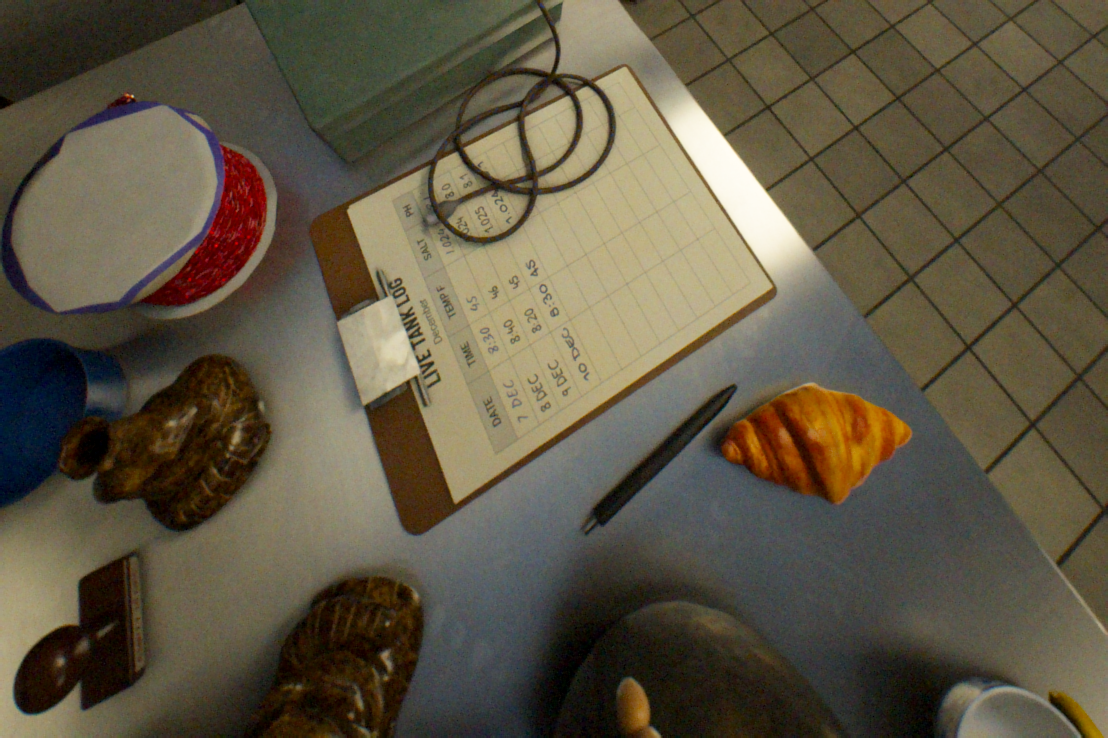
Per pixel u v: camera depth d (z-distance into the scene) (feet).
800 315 1.492
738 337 1.465
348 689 0.997
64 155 1.334
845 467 1.240
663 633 1.010
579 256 1.538
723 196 1.639
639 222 1.584
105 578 1.182
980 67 5.095
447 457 1.320
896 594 1.230
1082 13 5.391
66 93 1.760
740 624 1.088
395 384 1.359
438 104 1.730
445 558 1.247
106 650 1.130
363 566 1.238
